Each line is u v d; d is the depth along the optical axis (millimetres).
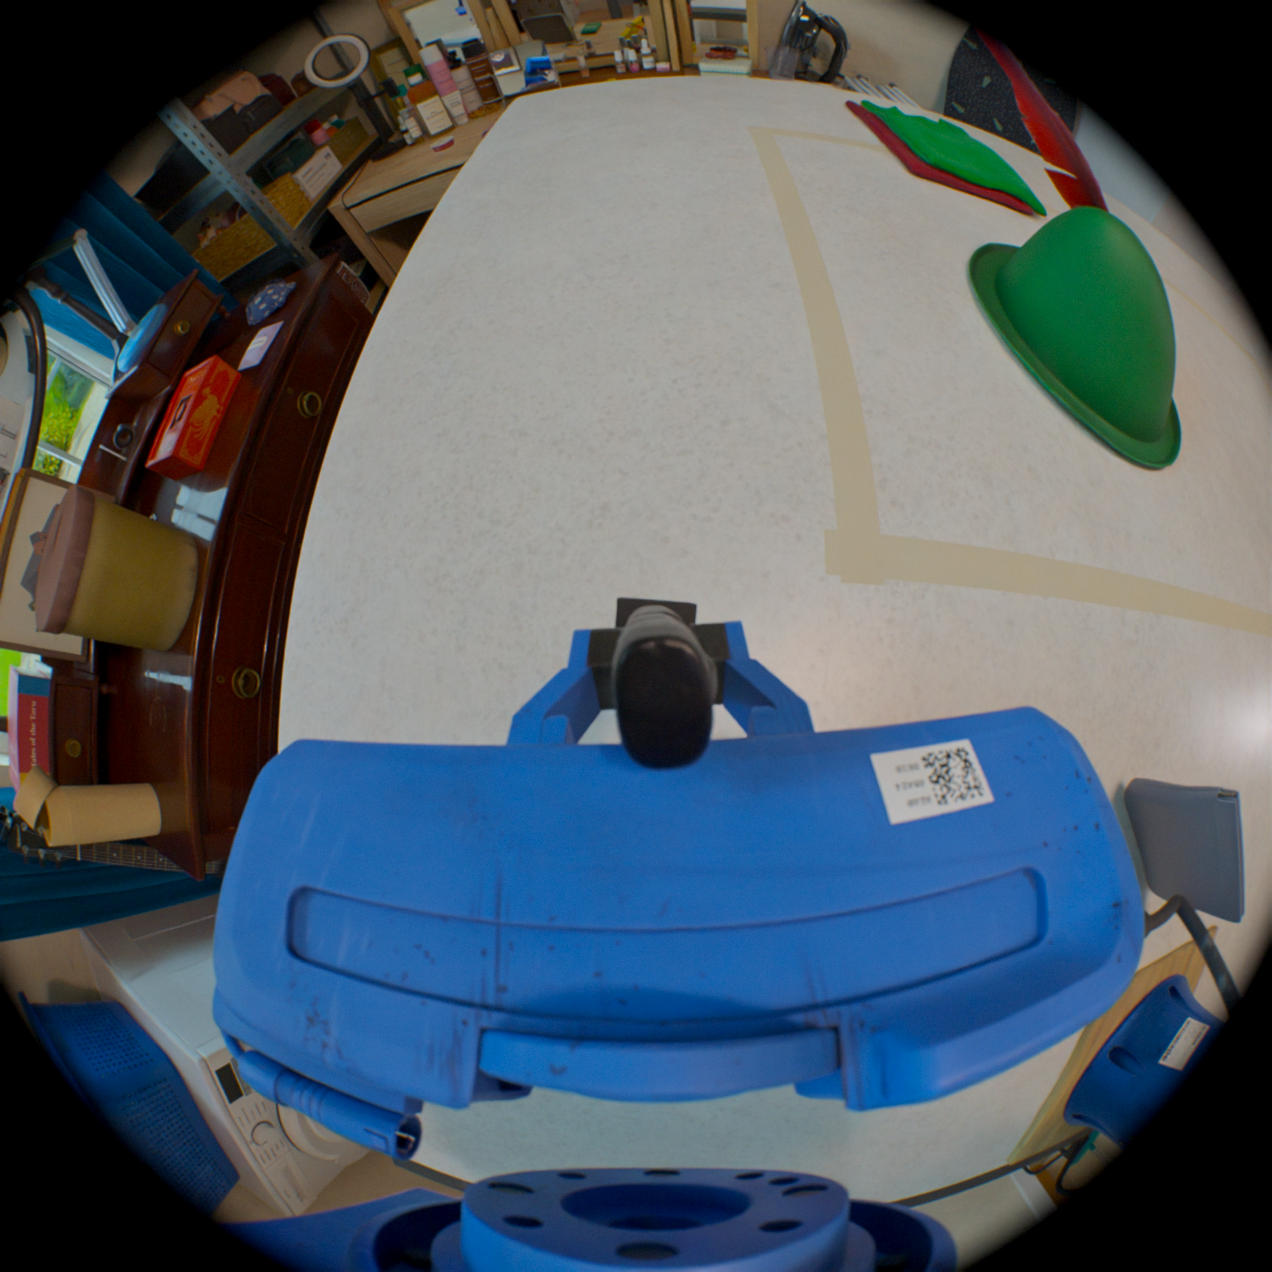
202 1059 332
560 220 291
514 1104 205
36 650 339
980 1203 300
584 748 95
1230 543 166
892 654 215
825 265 251
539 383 264
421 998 58
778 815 78
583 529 246
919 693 210
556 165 311
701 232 269
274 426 557
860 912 65
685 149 293
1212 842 92
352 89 415
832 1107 177
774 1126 181
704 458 242
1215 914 81
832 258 251
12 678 285
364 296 1009
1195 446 181
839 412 235
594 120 326
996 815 69
